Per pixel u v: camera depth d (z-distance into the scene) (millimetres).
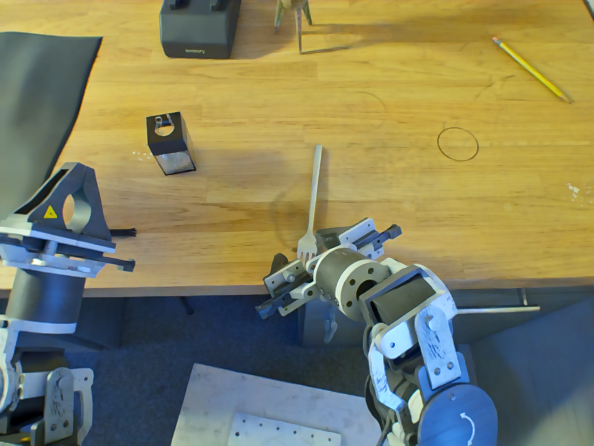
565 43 648
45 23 670
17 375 301
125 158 554
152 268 487
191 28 597
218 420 802
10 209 518
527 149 560
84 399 351
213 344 1322
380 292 294
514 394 995
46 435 298
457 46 643
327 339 770
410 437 276
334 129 573
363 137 567
